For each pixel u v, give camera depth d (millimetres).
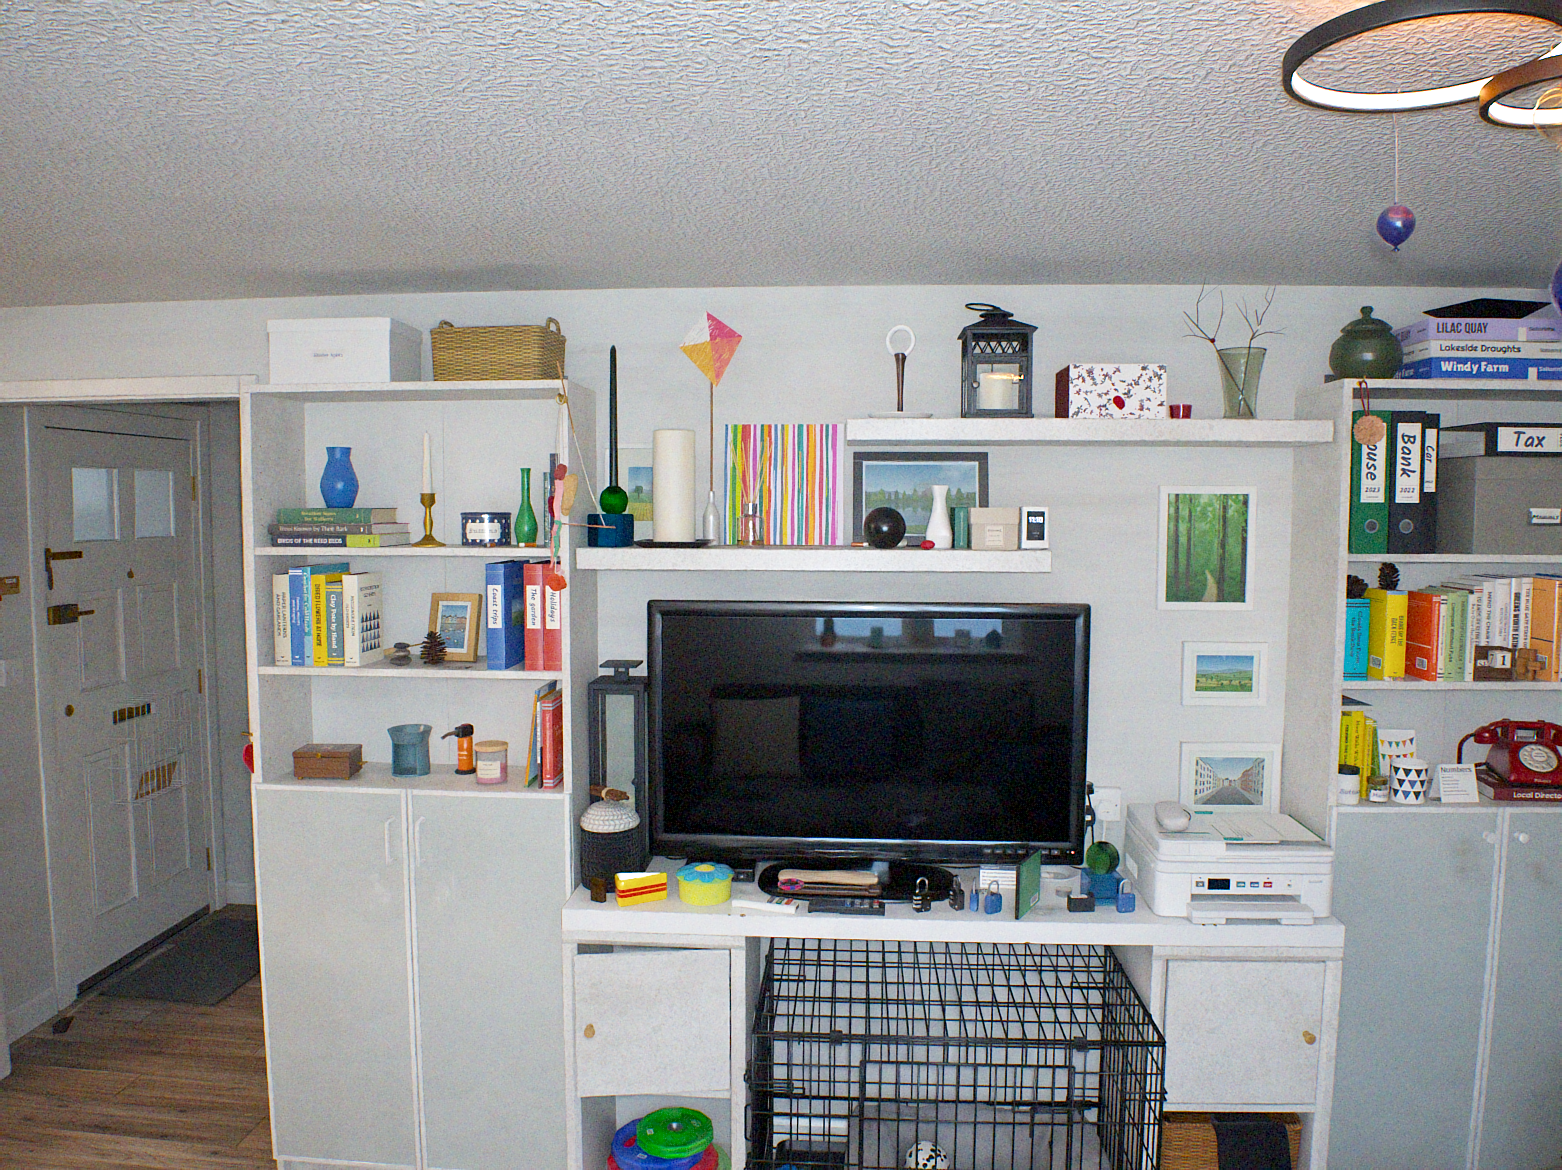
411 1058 2640
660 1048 2444
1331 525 2455
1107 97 1439
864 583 2782
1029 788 2591
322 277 2598
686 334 2772
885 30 1241
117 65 1302
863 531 2597
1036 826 2596
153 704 4186
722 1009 2455
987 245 2292
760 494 2746
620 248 2331
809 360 2754
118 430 3946
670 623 2627
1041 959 2783
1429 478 2392
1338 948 2341
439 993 2624
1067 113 1502
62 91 1378
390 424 2823
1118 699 2755
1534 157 1621
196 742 4458
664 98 1458
